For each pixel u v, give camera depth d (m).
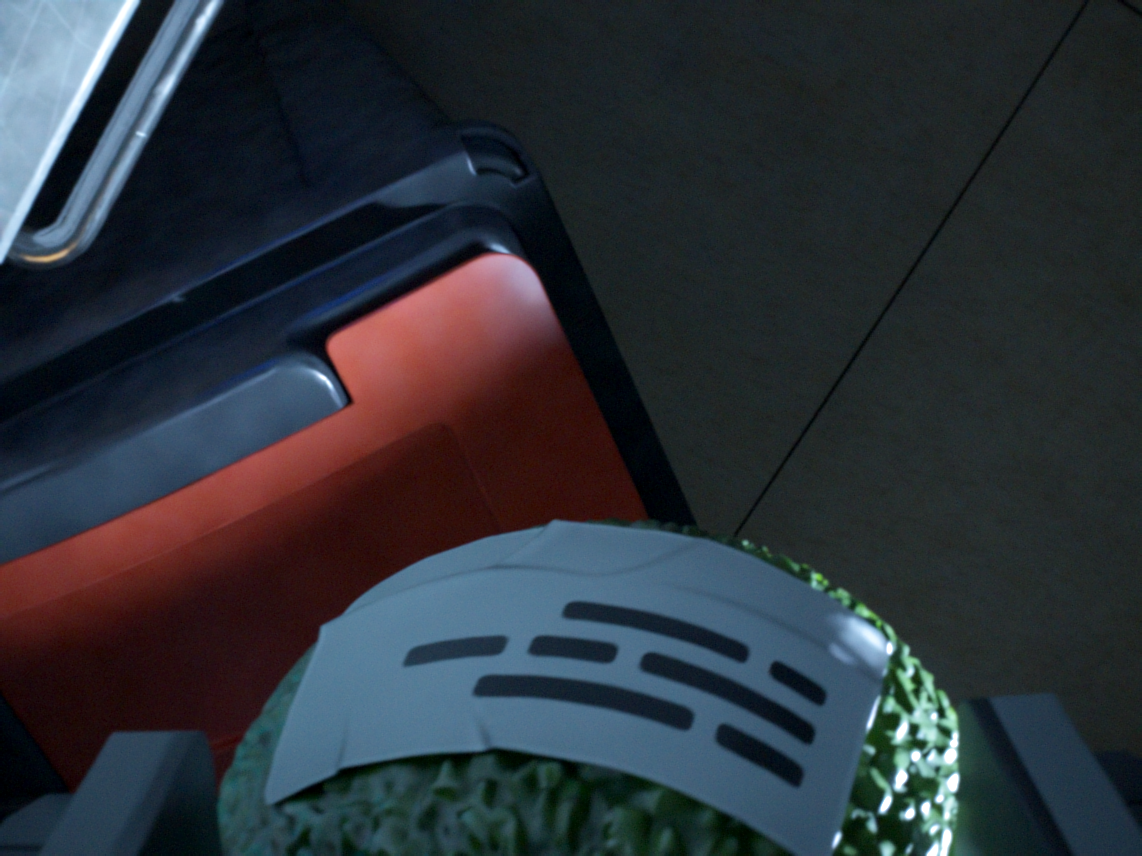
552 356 0.978
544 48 1.445
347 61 1.187
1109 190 1.604
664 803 0.157
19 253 0.611
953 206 1.578
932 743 0.175
